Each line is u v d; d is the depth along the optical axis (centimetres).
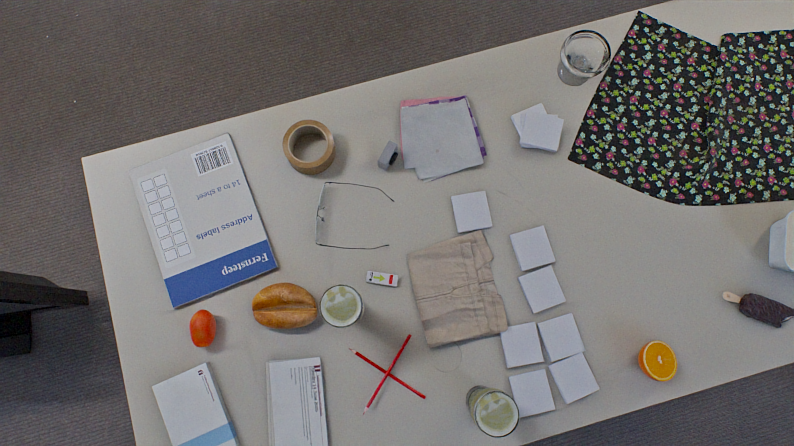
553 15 197.5
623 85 113.5
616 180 109.9
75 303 165.7
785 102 112.8
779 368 175.4
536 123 108.9
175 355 104.1
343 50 195.1
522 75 114.1
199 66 194.1
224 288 105.6
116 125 190.2
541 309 104.4
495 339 104.5
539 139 108.4
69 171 187.3
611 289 106.2
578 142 111.4
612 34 115.7
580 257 107.3
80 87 192.8
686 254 107.4
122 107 191.4
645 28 115.8
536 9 197.9
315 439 100.2
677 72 114.0
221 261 106.0
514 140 111.6
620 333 104.7
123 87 192.7
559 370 102.5
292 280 106.6
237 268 105.8
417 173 110.0
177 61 194.5
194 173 109.2
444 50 195.1
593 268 106.9
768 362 103.7
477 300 104.9
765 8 116.8
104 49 195.3
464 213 107.8
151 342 104.5
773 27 116.0
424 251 106.0
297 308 102.7
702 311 105.4
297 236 108.1
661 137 111.5
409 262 106.2
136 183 108.8
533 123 108.9
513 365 102.6
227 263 106.0
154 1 198.6
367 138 111.7
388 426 101.8
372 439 101.3
